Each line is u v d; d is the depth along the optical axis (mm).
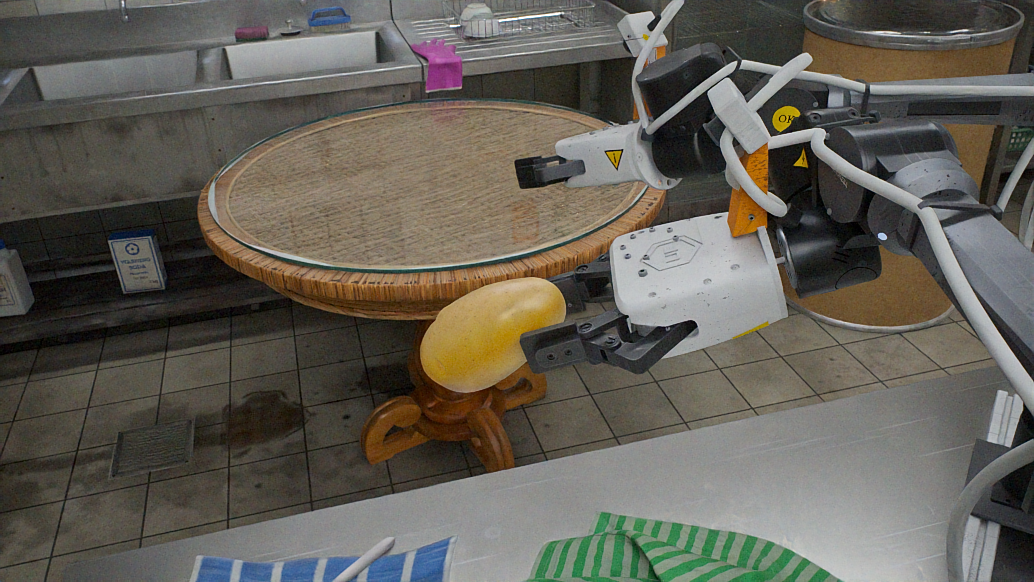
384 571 929
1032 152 733
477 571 926
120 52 2797
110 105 2369
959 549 456
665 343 559
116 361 2801
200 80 2487
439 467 2301
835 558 920
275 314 3010
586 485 1030
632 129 838
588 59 2656
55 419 2553
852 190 502
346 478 2280
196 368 2747
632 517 976
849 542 938
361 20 3000
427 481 2257
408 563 937
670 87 762
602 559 908
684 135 793
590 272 637
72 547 2113
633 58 2729
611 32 2753
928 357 2630
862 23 2463
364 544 966
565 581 884
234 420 2511
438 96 3255
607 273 632
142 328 2968
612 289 650
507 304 600
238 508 2202
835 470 1035
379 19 3013
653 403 2495
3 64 2728
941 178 466
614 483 1031
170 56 2777
